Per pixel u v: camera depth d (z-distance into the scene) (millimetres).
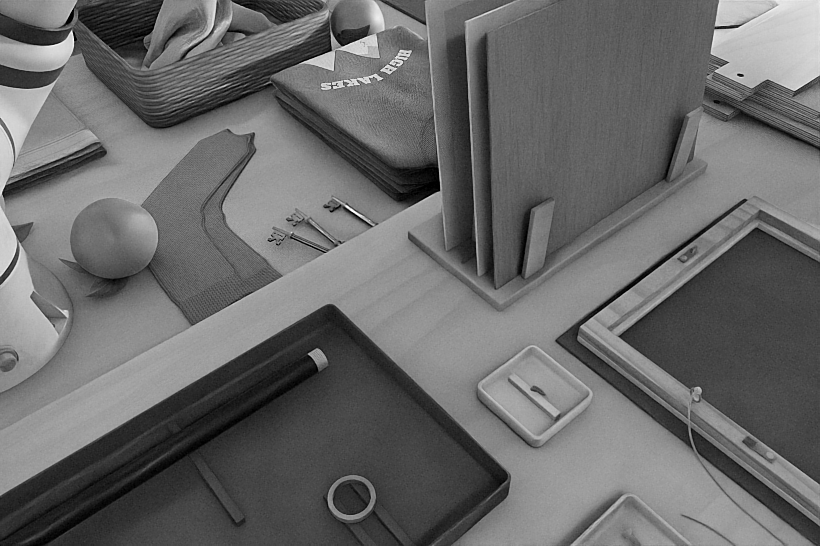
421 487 619
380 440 652
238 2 1427
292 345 729
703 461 640
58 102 1145
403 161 991
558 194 767
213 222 984
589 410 679
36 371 809
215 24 1217
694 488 622
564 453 646
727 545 586
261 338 741
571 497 616
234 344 736
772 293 780
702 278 796
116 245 842
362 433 657
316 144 1121
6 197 1030
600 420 671
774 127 1010
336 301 778
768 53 1040
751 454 617
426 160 1001
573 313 765
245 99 1214
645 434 660
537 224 730
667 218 874
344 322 728
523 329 749
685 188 915
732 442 626
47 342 812
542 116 692
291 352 724
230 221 992
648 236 851
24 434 661
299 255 944
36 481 600
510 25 610
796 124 975
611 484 625
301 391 691
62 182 1054
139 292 897
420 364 717
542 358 709
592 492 619
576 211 805
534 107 678
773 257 820
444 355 725
